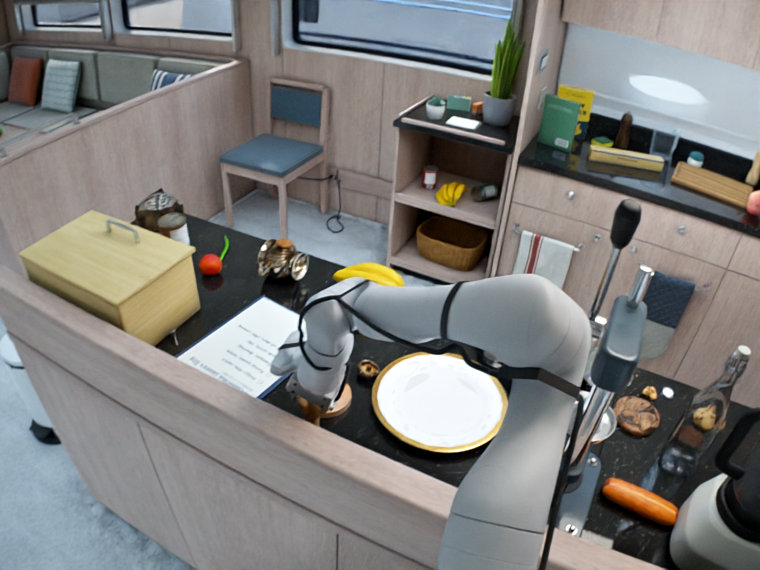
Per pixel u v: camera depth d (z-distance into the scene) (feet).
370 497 2.787
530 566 1.499
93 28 12.400
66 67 12.115
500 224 8.352
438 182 9.451
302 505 3.232
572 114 6.860
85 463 5.243
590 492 3.007
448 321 1.884
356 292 2.534
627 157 6.833
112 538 5.703
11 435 6.712
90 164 8.103
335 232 10.919
